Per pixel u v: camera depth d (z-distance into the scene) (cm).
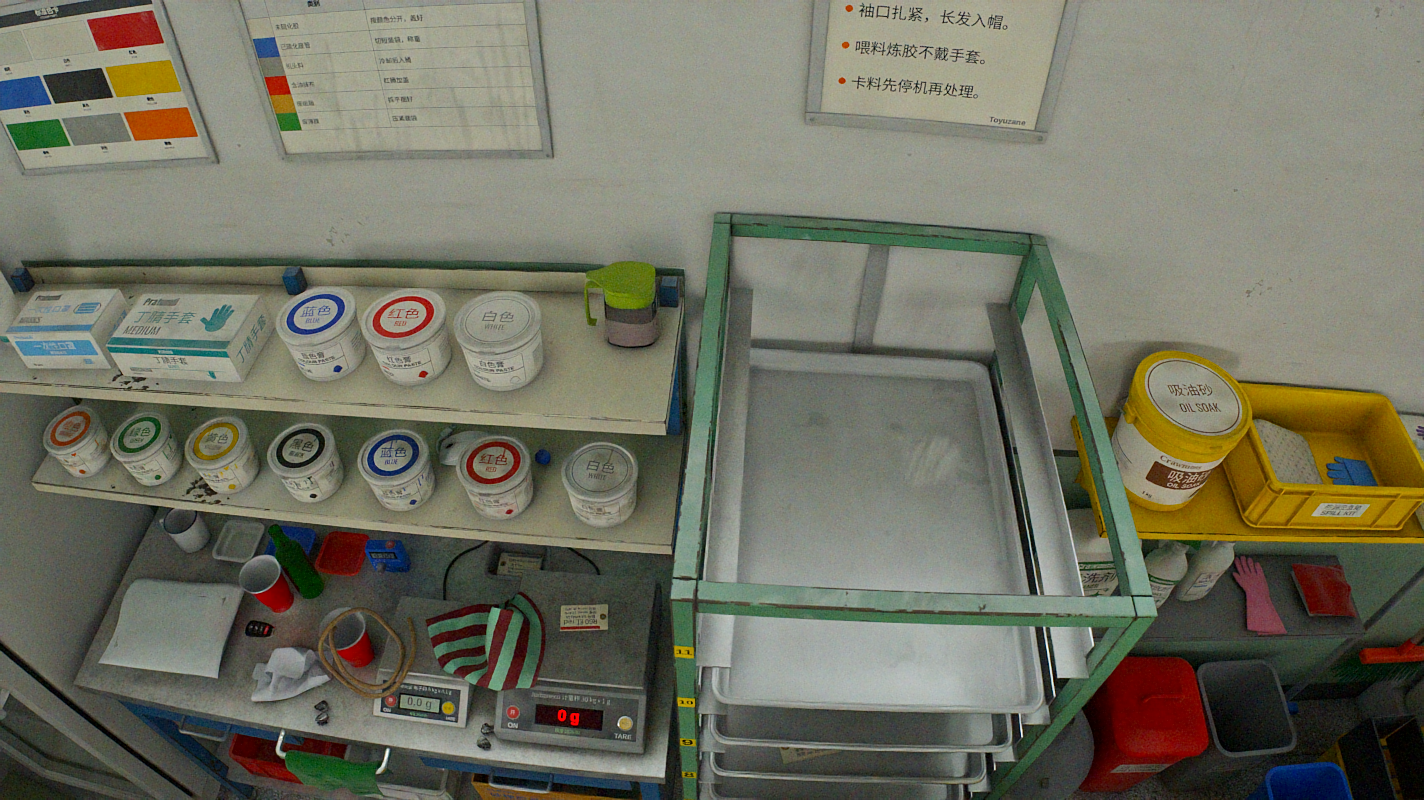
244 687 160.0
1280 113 103.5
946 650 107.4
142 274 138.3
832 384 139.5
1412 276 119.9
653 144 118.1
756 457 129.2
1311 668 223.6
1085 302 132.1
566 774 154.8
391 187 125.8
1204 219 118.0
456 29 105.8
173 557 180.7
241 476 144.0
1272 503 127.6
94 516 172.2
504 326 117.4
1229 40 97.2
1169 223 119.3
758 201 123.9
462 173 123.4
